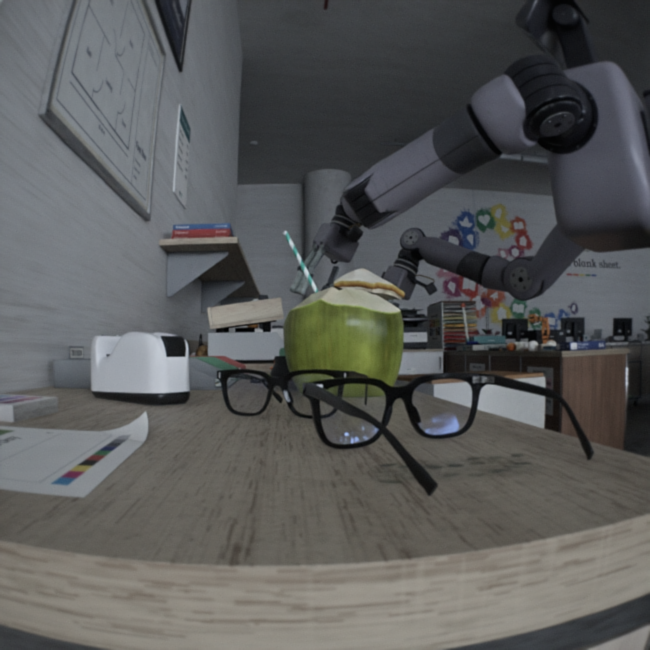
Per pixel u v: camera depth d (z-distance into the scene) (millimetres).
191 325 2713
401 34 5036
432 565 160
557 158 722
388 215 847
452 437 396
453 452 337
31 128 820
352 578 158
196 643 154
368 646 157
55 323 998
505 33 4796
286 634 156
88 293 1202
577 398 3234
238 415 565
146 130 1648
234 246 2040
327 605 157
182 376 673
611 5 3811
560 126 643
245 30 4924
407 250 1323
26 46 729
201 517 207
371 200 830
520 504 209
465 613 160
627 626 179
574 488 222
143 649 152
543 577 162
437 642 159
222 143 3970
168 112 2003
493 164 9183
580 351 3247
